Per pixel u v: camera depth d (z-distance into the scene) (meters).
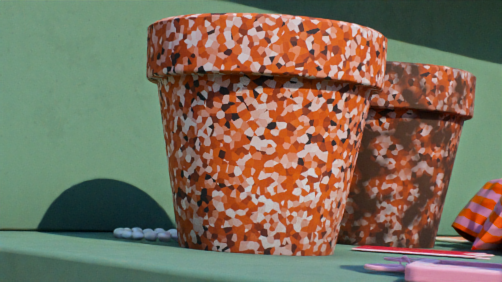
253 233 0.645
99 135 0.831
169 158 0.681
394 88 0.811
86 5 0.822
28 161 0.785
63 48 0.807
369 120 0.820
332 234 0.674
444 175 0.851
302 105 0.638
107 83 0.837
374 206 0.828
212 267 0.516
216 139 0.644
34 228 0.789
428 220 0.846
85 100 0.822
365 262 0.622
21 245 0.611
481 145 1.222
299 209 0.648
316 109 0.642
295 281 0.459
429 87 0.817
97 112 0.830
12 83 0.775
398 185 0.826
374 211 0.828
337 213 0.674
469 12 1.204
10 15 0.774
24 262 0.590
